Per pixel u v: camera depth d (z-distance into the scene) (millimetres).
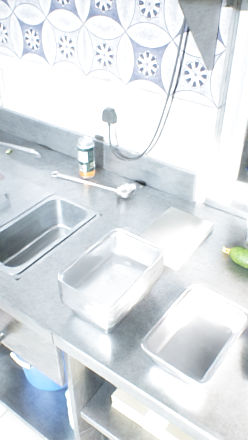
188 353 824
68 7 1194
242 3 957
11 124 1594
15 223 1164
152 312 908
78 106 1366
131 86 1201
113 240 964
